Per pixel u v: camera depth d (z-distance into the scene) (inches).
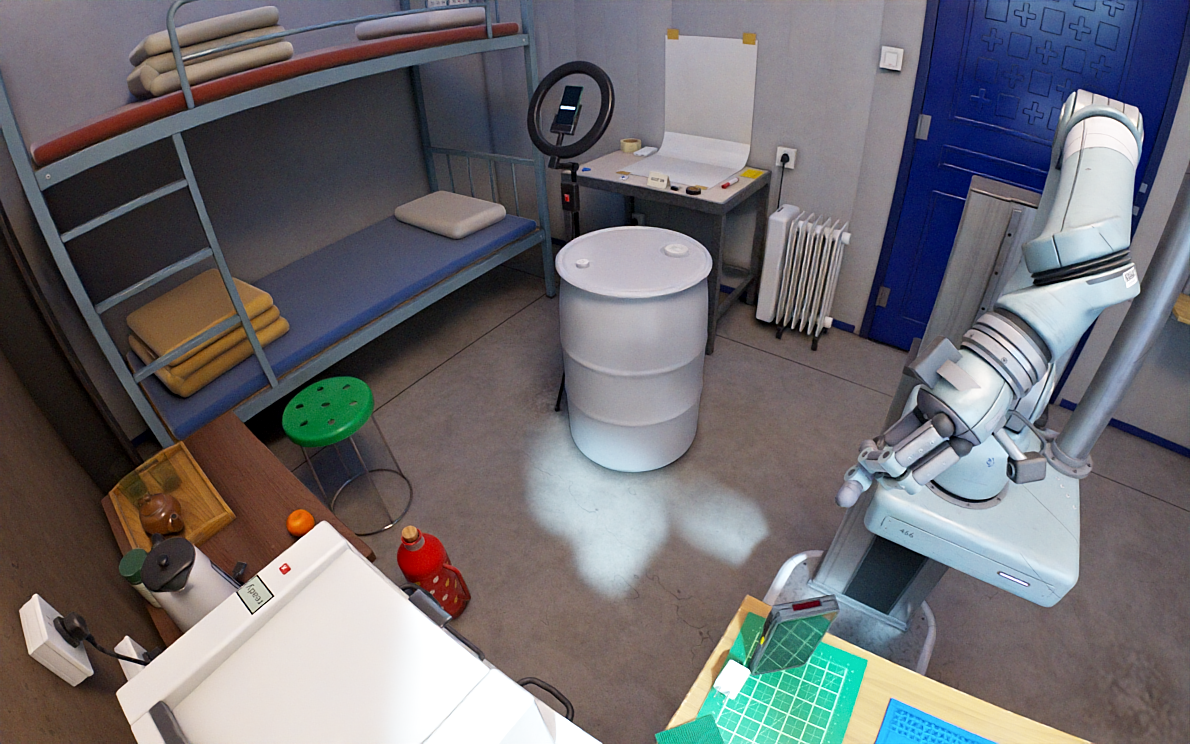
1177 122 48.11
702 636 54.08
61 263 38.49
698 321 61.94
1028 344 11.16
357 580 22.23
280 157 85.97
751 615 26.59
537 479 73.19
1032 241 11.61
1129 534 56.83
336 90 89.95
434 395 88.23
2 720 9.44
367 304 78.09
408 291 81.85
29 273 36.40
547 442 78.93
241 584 37.17
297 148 88.12
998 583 22.37
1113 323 67.45
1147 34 45.07
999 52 59.80
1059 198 12.27
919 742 20.01
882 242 86.98
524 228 99.76
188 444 51.33
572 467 74.85
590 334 60.62
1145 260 59.93
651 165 94.23
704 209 80.18
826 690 22.85
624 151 102.57
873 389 85.90
